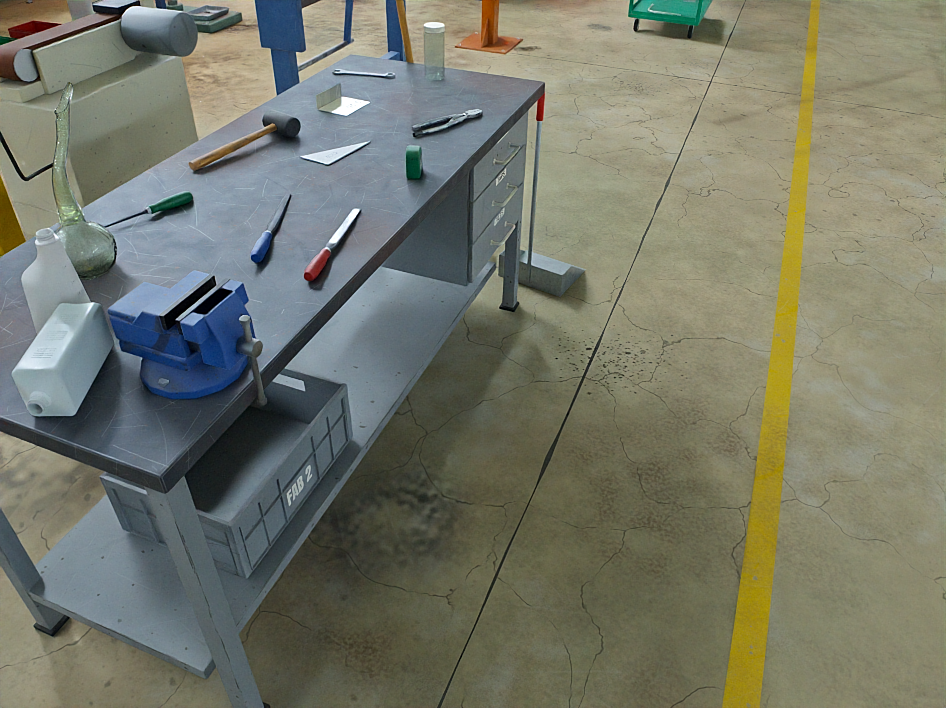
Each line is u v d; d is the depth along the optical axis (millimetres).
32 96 2302
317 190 1713
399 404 2192
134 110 2529
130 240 1523
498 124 2048
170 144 2732
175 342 1121
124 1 2580
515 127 2261
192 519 1188
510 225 2404
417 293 2602
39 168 2408
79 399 1116
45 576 1670
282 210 1618
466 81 2324
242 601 1636
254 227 1573
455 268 2220
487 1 5316
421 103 2165
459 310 2526
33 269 1170
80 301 1222
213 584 1293
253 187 1720
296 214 1620
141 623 1586
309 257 1481
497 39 5543
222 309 1100
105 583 1661
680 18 5639
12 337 1261
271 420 2068
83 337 1131
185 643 1553
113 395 1150
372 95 2211
